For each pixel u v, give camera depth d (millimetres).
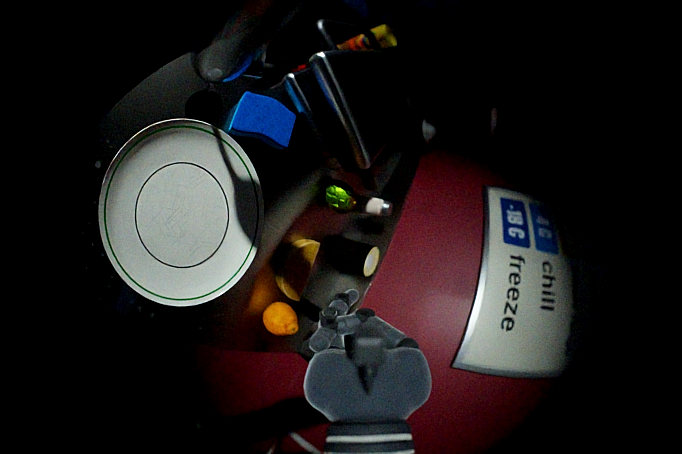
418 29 2166
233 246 201
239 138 185
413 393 65
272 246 273
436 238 446
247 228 215
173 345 451
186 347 483
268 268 270
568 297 122
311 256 322
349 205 336
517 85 1058
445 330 286
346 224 454
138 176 72
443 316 310
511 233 326
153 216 99
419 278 398
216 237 180
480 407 109
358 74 190
